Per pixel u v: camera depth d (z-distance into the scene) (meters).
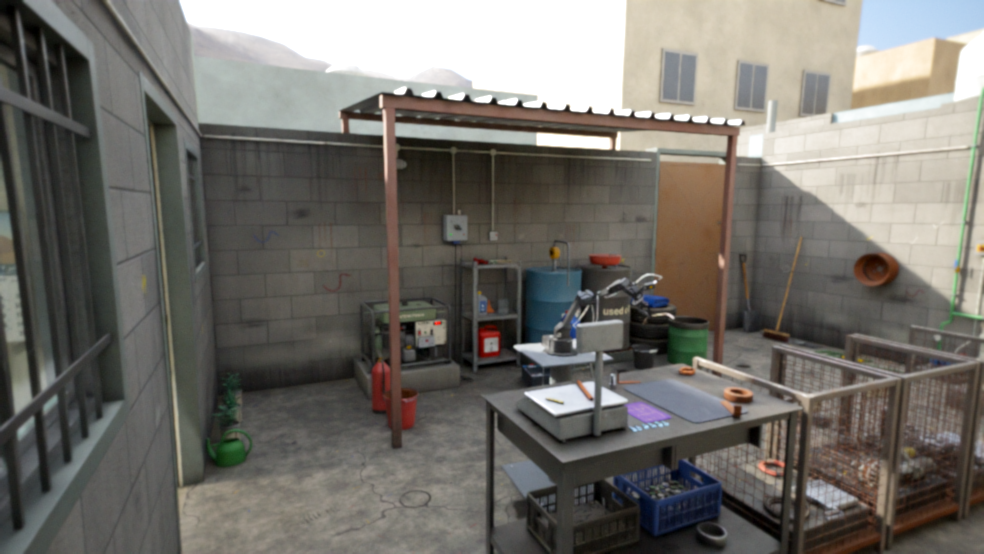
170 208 2.893
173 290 2.948
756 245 7.055
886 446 2.467
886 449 2.468
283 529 2.676
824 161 6.186
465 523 2.720
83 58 1.303
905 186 5.460
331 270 4.802
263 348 4.645
